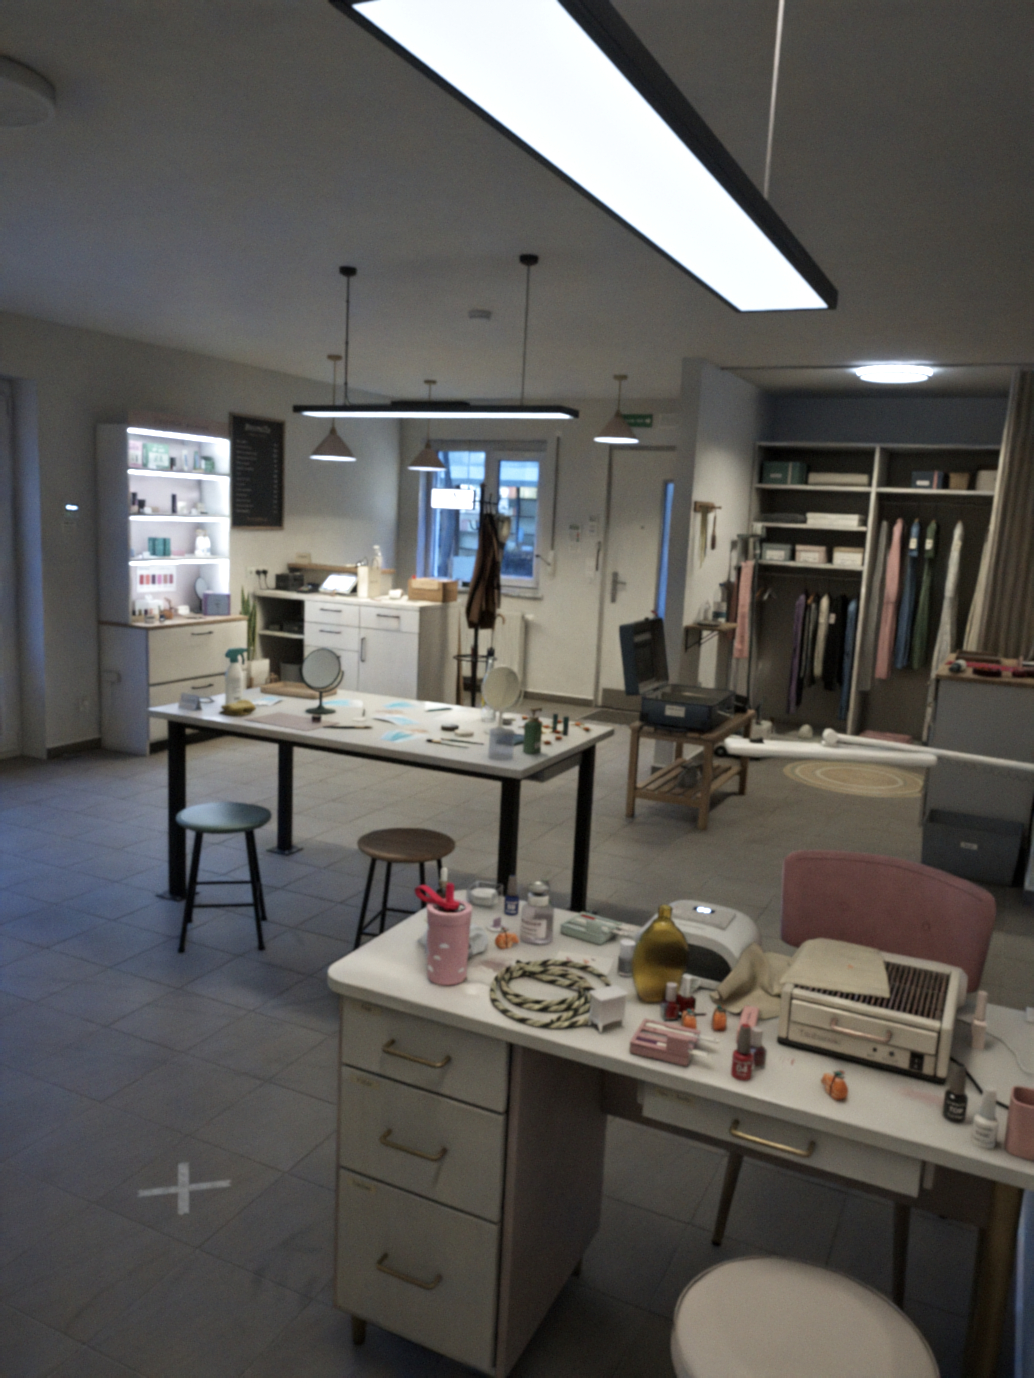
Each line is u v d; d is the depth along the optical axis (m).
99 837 4.889
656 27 2.030
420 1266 1.855
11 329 5.712
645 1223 2.395
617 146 1.048
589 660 8.799
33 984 3.407
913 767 7.163
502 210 3.313
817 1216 2.449
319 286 4.613
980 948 2.261
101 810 5.305
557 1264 2.014
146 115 2.634
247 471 7.531
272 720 3.948
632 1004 1.792
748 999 1.817
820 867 2.481
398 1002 1.780
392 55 2.214
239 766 6.318
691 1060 1.615
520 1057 1.730
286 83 2.390
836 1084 1.520
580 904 4.185
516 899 2.154
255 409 7.544
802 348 5.611
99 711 6.572
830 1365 1.335
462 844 5.045
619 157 1.079
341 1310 2.094
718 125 2.516
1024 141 2.523
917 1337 1.399
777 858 5.065
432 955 1.823
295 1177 2.501
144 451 6.482
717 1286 1.464
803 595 7.558
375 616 7.302
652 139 1.024
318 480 8.298
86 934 3.811
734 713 6.049
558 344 5.871
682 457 6.213
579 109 0.957
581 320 5.115
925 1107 1.515
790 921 2.493
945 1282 2.253
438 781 6.189
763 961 1.873
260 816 3.774
